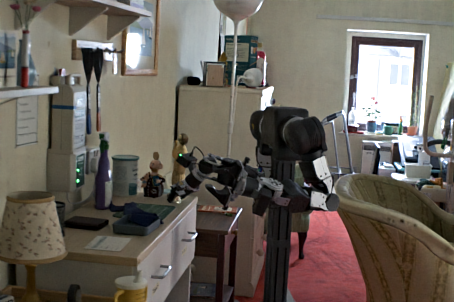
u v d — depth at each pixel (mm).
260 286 4277
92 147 2549
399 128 7560
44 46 2048
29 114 1970
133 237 2032
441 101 7359
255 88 3957
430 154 5109
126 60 2865
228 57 4452
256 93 3907
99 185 2359
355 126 7593
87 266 1852
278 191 1970
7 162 1850
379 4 7400
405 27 7393
